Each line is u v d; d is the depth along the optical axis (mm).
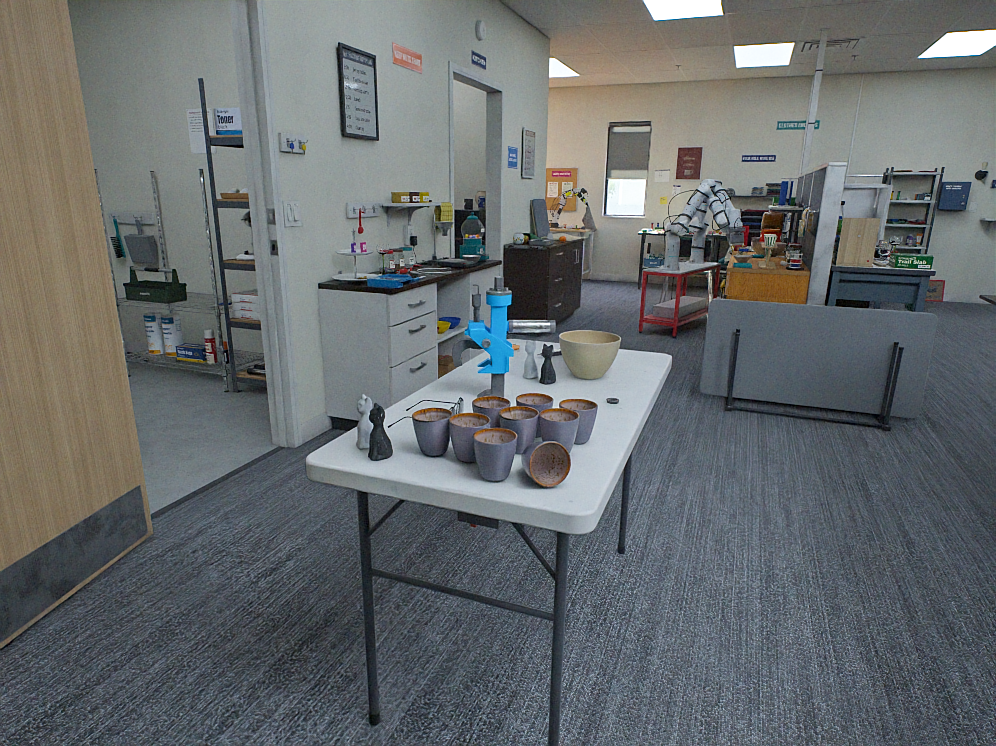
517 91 5519
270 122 2775
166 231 4504
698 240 6188
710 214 8701
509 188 5609
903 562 2267
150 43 4130
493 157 5349
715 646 1834
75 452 1989
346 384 3328
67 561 1981
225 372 4019
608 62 7249
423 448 1291
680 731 1543
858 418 3728
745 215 6488
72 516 1992
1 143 1687
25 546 1831
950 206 7584
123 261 4734
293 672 1715
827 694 1663
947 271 7881
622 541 2283
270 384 3145
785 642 1854
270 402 3177
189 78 4092
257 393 4043
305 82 2973
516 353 2141
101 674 1699
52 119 1837
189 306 3976
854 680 1712
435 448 1284
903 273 3650
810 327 3745
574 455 1317
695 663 1767
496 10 4908
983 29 5618
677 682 1697
